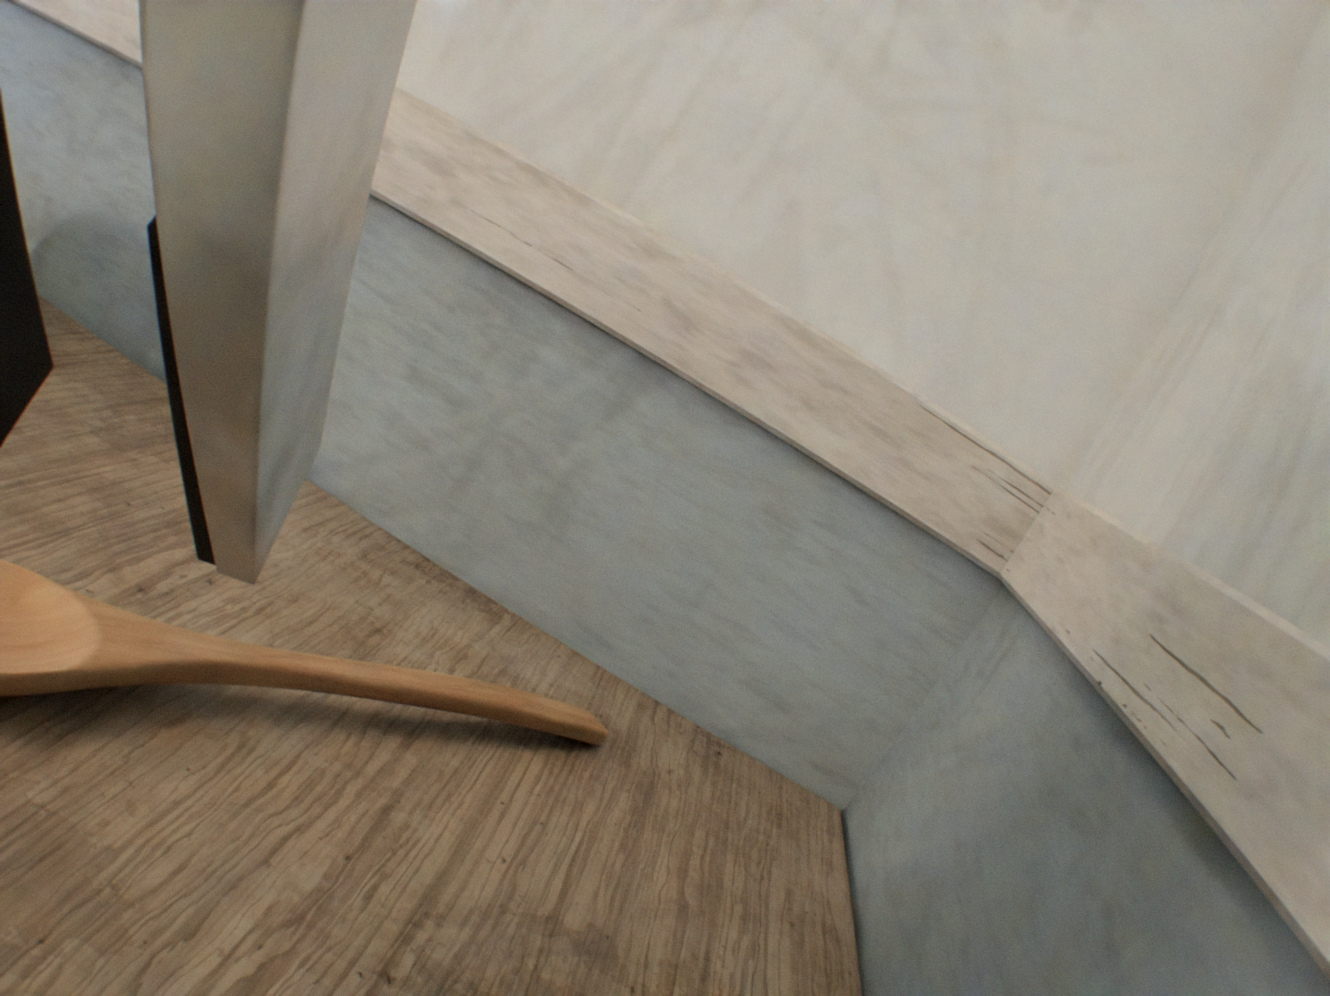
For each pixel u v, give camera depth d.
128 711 0.196
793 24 0.331
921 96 0.331
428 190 0.349
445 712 0.277
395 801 0.226
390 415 0.370
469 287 0.359
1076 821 0.217
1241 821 0.151
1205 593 0.206
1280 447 0.215
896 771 0.350
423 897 0.200
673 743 0.343
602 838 0.262
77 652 0.182
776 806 0.341
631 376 0.359
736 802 0.327
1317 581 0.175
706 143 0.342
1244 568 0.206
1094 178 0.328
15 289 0.069
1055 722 0.257
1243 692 0.172
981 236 0.337
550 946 0.208
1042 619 0.289
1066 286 0.336
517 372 0.363
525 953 0.201
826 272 0.345
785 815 0.338
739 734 0.376
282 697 0.236
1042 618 0.290
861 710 0.370
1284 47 0.309
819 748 0.374
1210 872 0.160
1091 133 0.326
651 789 0.303
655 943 0.230
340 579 0.313
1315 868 0.126
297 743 0.223
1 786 0.153
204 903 0.162
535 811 0.256
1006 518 0.347
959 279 0.340
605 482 0.366
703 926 0.248
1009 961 0.206
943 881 0.263
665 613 0.372
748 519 0.363
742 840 0.304
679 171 0.345
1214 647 0.191
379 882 0.197
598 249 0.346
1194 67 0.316
